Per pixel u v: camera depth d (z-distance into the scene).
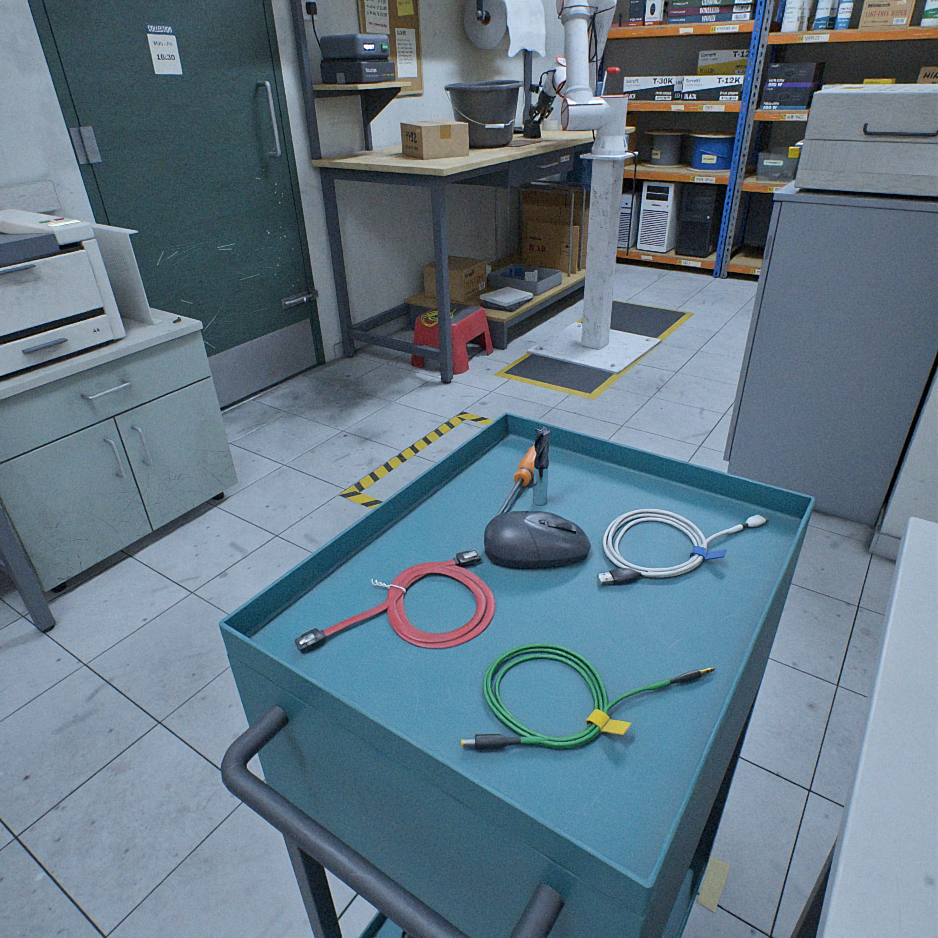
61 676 1.562
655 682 0.530
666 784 0.455
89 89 2.017
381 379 2.988
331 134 2.822
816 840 1.193
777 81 3.618
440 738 0.491
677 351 3.181
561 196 3.903
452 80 3.358
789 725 1.398
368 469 2.326
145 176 2.227
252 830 1.235
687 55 4.188
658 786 0.454
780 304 1.844
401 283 3.465
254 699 0.585
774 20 3.864
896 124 1.536
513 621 0.591
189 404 1.944
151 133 2.204
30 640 1.664
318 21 2.617
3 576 1.880
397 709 0.514
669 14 3.748
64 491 1.709
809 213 1.708
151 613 1.736
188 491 2.026
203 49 2.270
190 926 1.099
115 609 1.753
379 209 3.182
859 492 1.951
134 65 2.103
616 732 0.477
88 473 1.749
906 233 1.612
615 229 2.941
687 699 0.515
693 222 4.176
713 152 3.976
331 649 0.568
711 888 1.128
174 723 1.442
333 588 0.634
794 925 1.078
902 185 1.579
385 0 2.852
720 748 0.527
